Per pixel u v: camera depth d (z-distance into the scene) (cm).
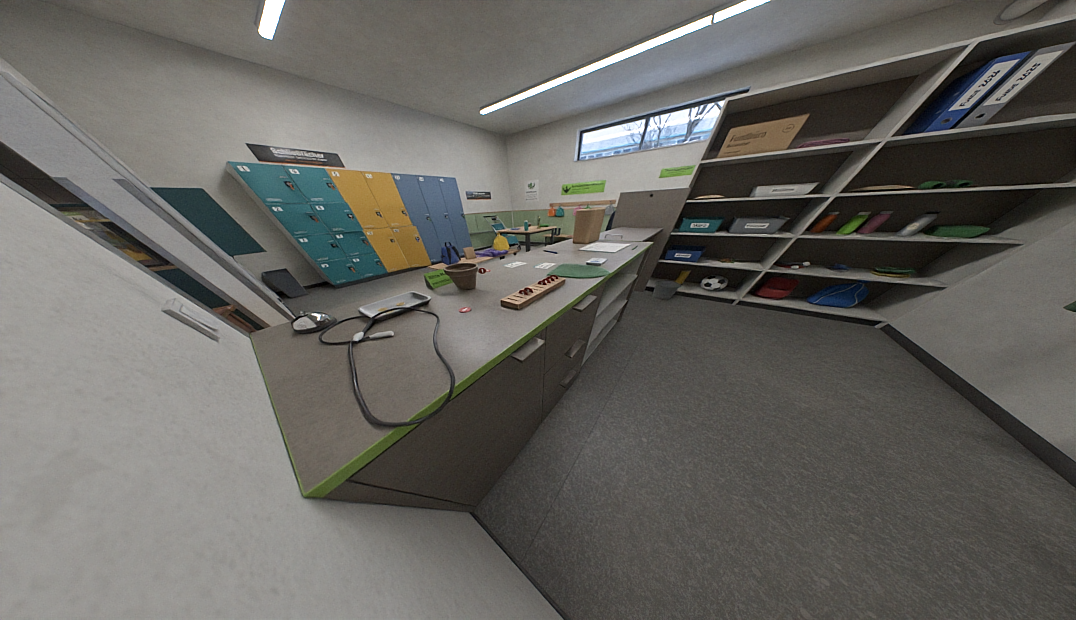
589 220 127.7
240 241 172.1
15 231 21.0
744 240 199.5
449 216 391.8
